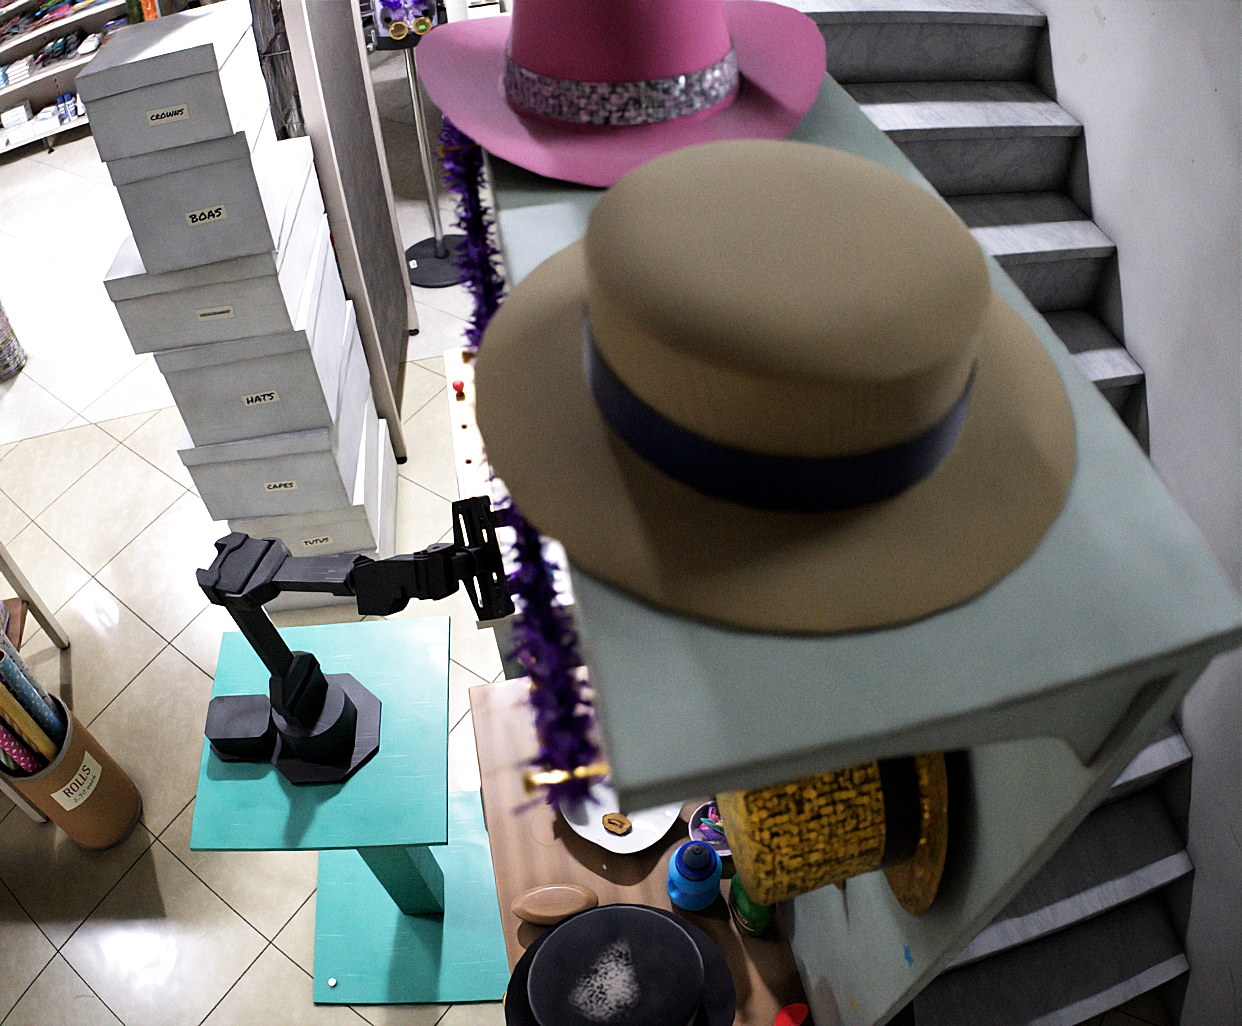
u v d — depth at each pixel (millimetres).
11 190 4795
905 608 353
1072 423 421
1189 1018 1733
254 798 1434
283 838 1389
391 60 5497
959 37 1827
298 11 1977
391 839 1393
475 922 2093
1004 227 1810
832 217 397
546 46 595
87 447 3215
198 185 1707
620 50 580
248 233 1813
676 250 381
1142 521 383
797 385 337
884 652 344
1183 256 1577
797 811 645
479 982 1995
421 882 1946
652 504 391
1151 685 396
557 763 331
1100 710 406
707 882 1240
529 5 589
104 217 4392
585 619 357
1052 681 332
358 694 1558
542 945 1040
